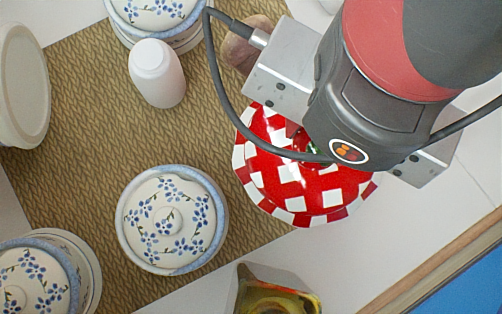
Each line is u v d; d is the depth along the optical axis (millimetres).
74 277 698
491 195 789
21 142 714
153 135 791
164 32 722
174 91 716
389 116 470
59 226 784
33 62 757
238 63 770
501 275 789
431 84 454
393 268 783
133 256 704
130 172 788
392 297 781
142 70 631
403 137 469
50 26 804
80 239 773
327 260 784
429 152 552
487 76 444
